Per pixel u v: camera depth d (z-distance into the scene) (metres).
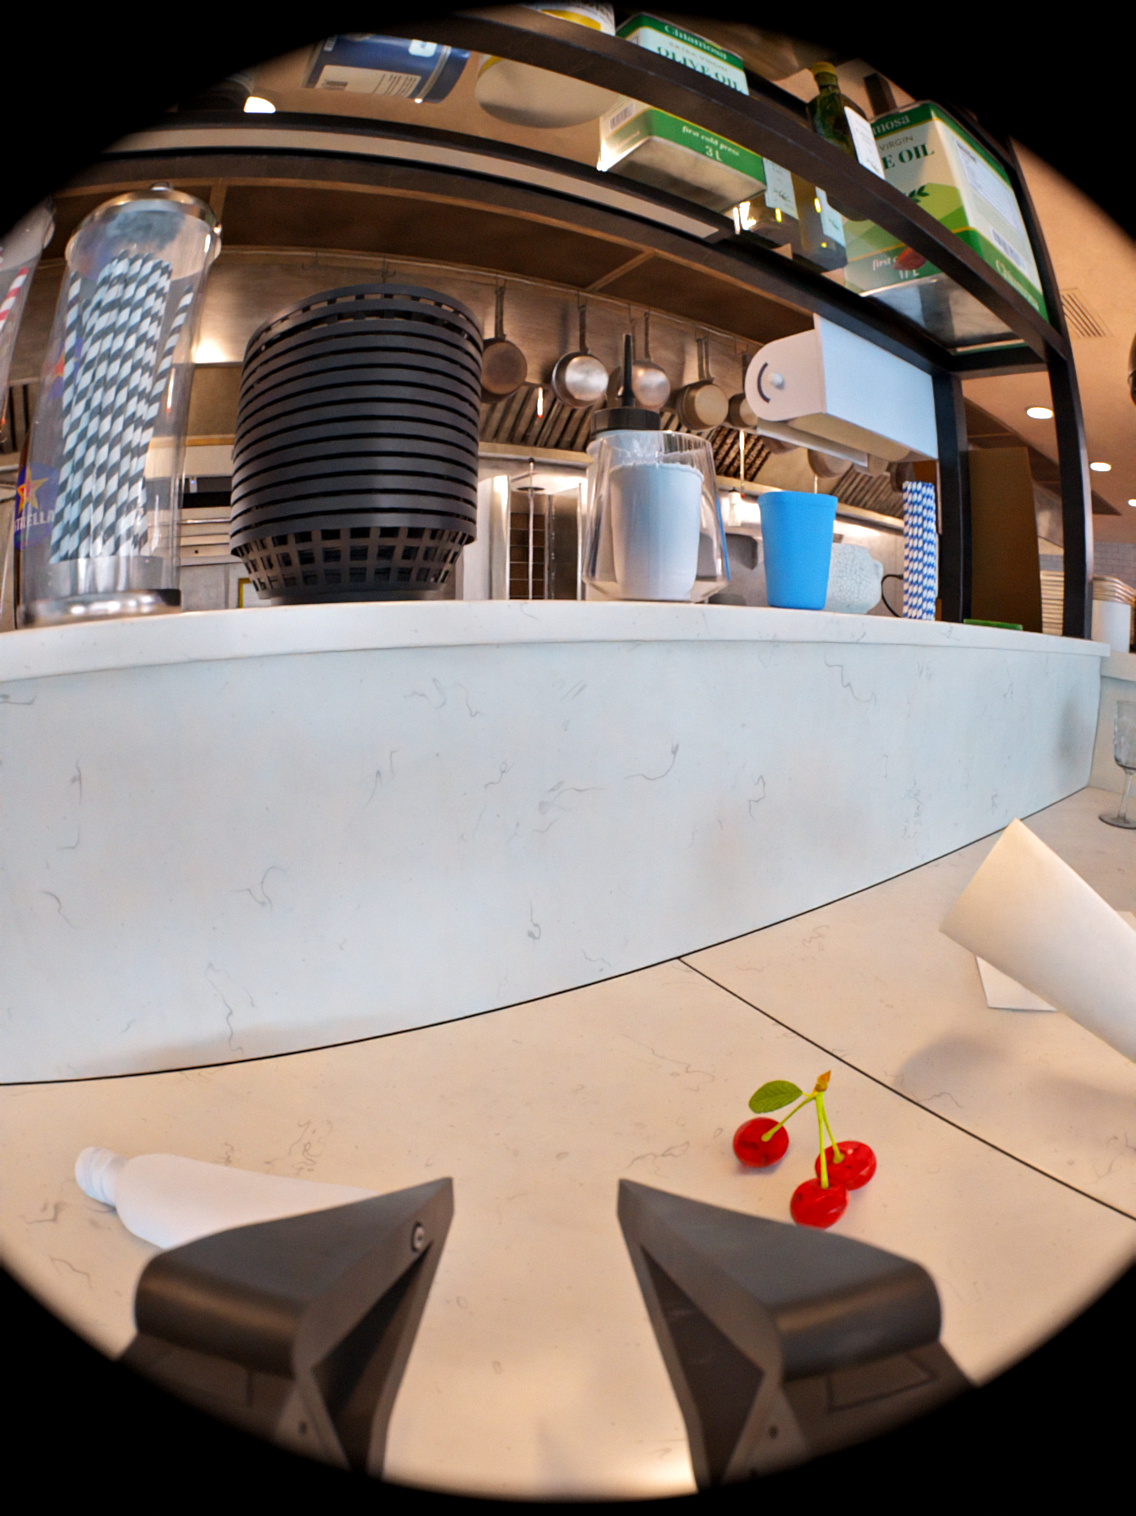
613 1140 0.254
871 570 0.689
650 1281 0.087
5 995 0.222
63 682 0.223
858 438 0.900
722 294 1.993
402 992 0.327
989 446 3.372
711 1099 0.279
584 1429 0.114
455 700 0.313
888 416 0.831
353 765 0.295
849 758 0.465
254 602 2.894
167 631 0.230
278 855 0.284
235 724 0.265
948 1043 0.299
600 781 0.361
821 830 0.464
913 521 0.808
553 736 0.342
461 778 0.322
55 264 1.143
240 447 0.362
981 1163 0.208
